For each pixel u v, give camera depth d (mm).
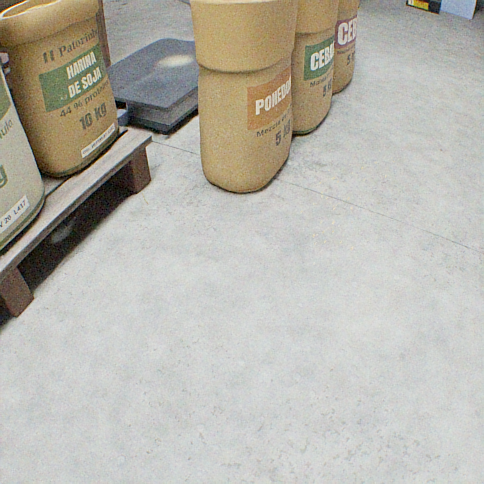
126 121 1223
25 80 691
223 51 757
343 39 1240
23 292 767
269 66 806
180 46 1465
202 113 905
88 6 699
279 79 876
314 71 1059
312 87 1088
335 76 1326
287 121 986
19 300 762
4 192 657
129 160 938
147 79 1259
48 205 808
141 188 1030
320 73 1081
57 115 758
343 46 1258
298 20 939
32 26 611
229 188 997
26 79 689
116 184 1041
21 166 685
